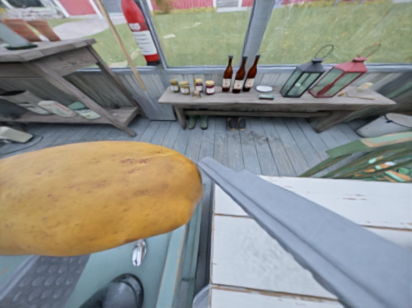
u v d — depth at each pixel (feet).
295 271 0.412
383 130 3.080
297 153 3.213
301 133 3.718
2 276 0.508
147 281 0.485
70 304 0.452
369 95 2.595
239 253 0.447
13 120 3.590
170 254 0.499
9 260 0.541
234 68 2.768
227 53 9.409
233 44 10.114
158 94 3.683
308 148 3.314
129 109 3.794
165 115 4.123
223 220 0.519
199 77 3.034
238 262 0.431
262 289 0.391
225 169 0.170
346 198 0.562
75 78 3.306
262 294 0.382
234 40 10.473
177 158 0.198
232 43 10.227
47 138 3.949
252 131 3.852
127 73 3.035
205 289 1.537
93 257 0.539
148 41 2.129
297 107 2.722
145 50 2.234
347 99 2.515
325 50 8.733
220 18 14.252
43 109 3.506
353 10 13.495
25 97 3.113
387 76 2.709
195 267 1.480
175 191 0.171
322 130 3.544
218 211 0.543
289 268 0.417
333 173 1.004
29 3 153.003
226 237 0.480
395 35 9.518
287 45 9.431
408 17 11.515
